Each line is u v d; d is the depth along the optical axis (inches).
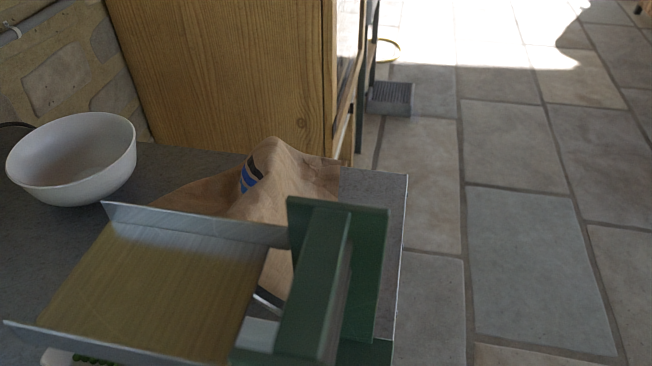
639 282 57.35
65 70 31.28
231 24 33.26
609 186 71.16
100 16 34.47
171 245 12.55
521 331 52.47
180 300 11.20
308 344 8.25
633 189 70.57
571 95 92.06
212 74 36.81
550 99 90.97
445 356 50.31
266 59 34.77
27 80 28.20
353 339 15.49
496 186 71.54
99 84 35.48
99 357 10.10
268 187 17.87
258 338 15.78
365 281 12.82
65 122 22.18
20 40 27.32
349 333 15.24
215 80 37.18
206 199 20.75
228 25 33.37
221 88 37.64
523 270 59.05
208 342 10.34
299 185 21.42
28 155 20.96
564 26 118.37
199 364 9.09
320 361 8.22
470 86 95.13
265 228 12.02
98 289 11.46
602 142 79.92
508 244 62.43
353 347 15.35
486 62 103.23
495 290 56.78
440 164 75.73
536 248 61.82
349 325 14.84
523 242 62.67
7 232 19.90
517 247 62.01
